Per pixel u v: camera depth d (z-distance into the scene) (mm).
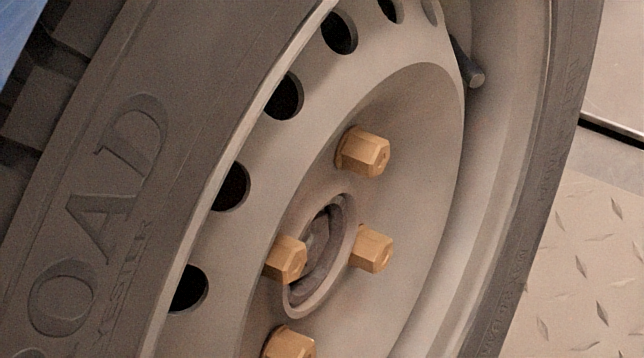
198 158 494
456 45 789
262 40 506
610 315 1010
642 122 1142
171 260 507
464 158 837
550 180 889
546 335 992
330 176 682
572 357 983
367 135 687
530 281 1025
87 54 430
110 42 434
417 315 839
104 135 441
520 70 808
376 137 687
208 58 472
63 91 426
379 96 672
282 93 671
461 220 843
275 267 630
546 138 861
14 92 419
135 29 442
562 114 869
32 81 421
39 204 429
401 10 666
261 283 656
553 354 983
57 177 431
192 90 470
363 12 635
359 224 734
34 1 341
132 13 439
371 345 755
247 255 582
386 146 685
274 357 680
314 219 684
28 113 420
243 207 578
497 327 888
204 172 501
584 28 845
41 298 438
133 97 446
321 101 603
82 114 433
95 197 444
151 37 447
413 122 724
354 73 619
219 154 513
